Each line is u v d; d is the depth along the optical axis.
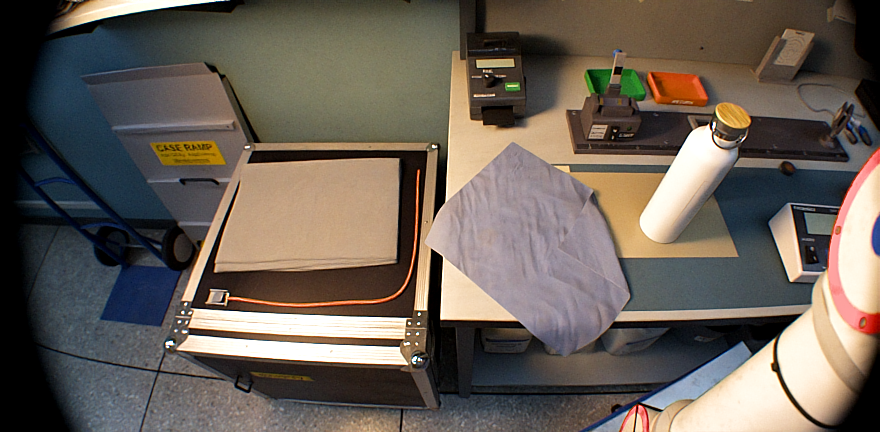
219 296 0.867
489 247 0.668
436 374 1.140
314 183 1.055
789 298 0.597
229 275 0.914
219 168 1.315
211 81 1.070
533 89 0.912
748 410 0.293
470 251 0.665
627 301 0.608
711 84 0.922
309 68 1.077
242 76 1.098
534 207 0.714
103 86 1.072
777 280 0.617
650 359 1.275
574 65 0.964
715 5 0.850
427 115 1.207
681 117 0.831
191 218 1.515
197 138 1.221
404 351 0.805
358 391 1.055
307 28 0.979
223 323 0.843
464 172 0.769
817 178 0.745
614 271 0.629
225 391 1.363
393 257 0.923
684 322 0.596
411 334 0.826
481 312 0.604
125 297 1.570
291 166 1.064
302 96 1.157
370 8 0.936
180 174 1.339
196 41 1.000
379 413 1.326
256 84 1.121
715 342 1.295
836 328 0.208
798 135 0.800
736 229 0.679
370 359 0.798
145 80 1.063
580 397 1.342
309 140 1.306
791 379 0.253
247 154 1.143
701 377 0.665
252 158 1.135
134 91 1.089
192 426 1.287
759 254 0.648
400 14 0.948
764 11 0.846
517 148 0.802
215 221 1.004
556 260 0.651
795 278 0.598
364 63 1.063
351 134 1.280
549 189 0.737
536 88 0.914
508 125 0.843
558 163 0.778
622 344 1.186
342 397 1.148
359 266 0.917
